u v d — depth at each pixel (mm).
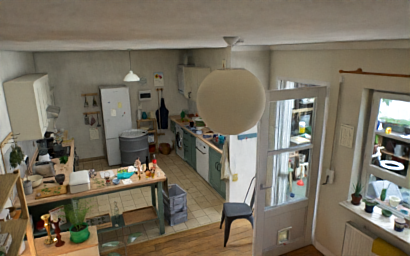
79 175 3533
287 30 1132
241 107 1465
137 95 6965
